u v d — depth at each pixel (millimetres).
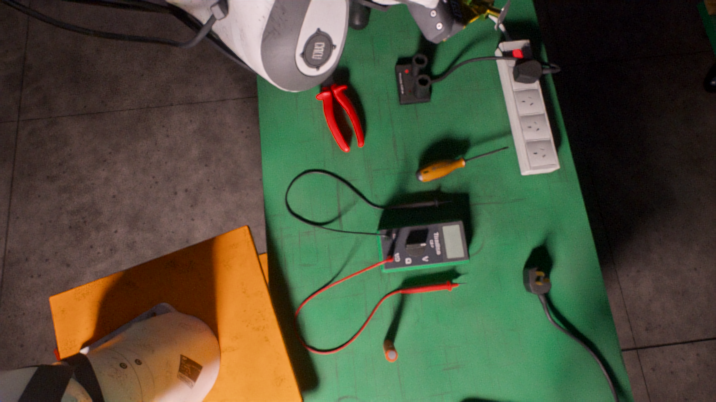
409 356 544
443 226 554
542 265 575
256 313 521
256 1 246
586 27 1591
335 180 604
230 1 261
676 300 1338
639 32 1588
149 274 532
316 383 535
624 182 1437
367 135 622
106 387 312
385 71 649
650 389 1271
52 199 1405
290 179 604
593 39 1578
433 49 659
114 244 1369
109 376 323
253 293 527
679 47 1573
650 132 1484
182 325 485
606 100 1515
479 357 545
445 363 542
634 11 1611
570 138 1476
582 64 1551
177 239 1375
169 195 1412
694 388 1272
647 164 1454
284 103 634
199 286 528
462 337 551
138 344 398
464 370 540
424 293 565
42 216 1390
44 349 1286
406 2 309
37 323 1305
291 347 546
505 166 611
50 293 1328
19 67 1529
